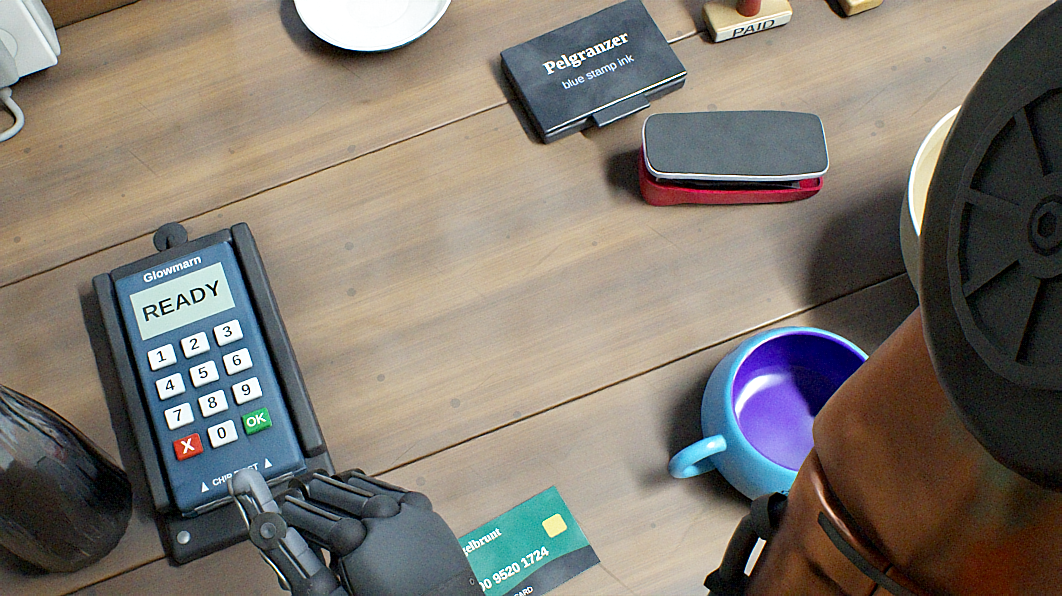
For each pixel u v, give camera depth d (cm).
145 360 75.9
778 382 75.1
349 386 78.3
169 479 72.6
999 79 23.4
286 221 83.9
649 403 76.0
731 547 33.3
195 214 84.9
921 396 26.7
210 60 90.3
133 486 76.8
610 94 83.6
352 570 44.1
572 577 71.8
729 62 86.0
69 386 80.2
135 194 86.0
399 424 76.9
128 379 76.7
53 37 88.3
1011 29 85.0
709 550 71.8
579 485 74.2
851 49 85.5
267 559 45.2
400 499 47.2
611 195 82.4
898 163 81.4
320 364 79.2
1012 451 21.9
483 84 87.2
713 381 71.2
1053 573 25.2
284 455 72.4
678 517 72.8
